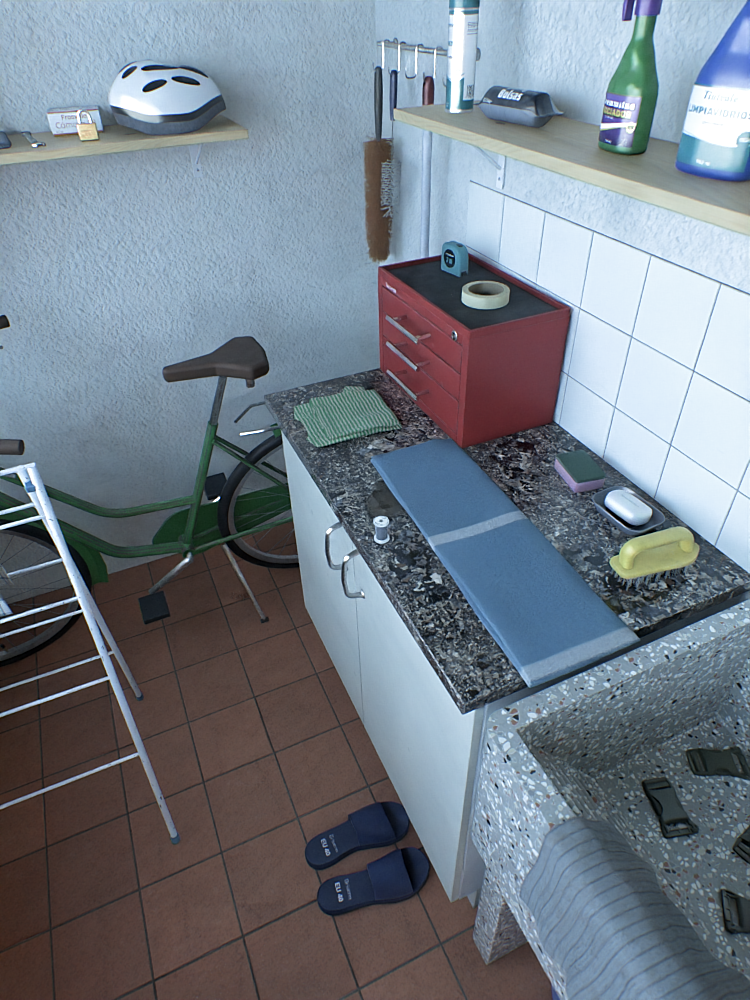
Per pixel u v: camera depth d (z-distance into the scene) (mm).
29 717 1932
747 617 1035
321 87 1778
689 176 840
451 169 1604
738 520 1095
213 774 1778
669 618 1040
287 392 1629
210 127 1564
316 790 1736
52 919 1511
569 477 1292
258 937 1472
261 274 2001
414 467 1351
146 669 2057
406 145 1773
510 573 1105
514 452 1400
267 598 2280
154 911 1519
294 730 1876
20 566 2226
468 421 1373
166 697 1974
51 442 2026
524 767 849
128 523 2308
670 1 954
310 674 2026
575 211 1252
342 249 2063
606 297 1233
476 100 1394
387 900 1507
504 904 1208
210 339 2051
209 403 2174
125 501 2252
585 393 1366
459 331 1276
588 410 1372
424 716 1217
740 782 1122
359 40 1752
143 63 1464
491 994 1379
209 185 1800
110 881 1572
